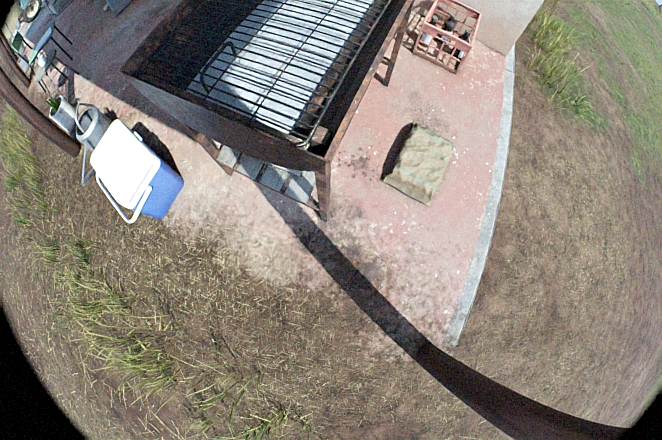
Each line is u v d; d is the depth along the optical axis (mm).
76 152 1125
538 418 279
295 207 1199
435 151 1252
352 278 1113
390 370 975
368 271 1129
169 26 548
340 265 1129
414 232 1204
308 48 677
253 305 1031
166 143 1243
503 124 1465
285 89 626
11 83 404
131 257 1016
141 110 1298
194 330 950
